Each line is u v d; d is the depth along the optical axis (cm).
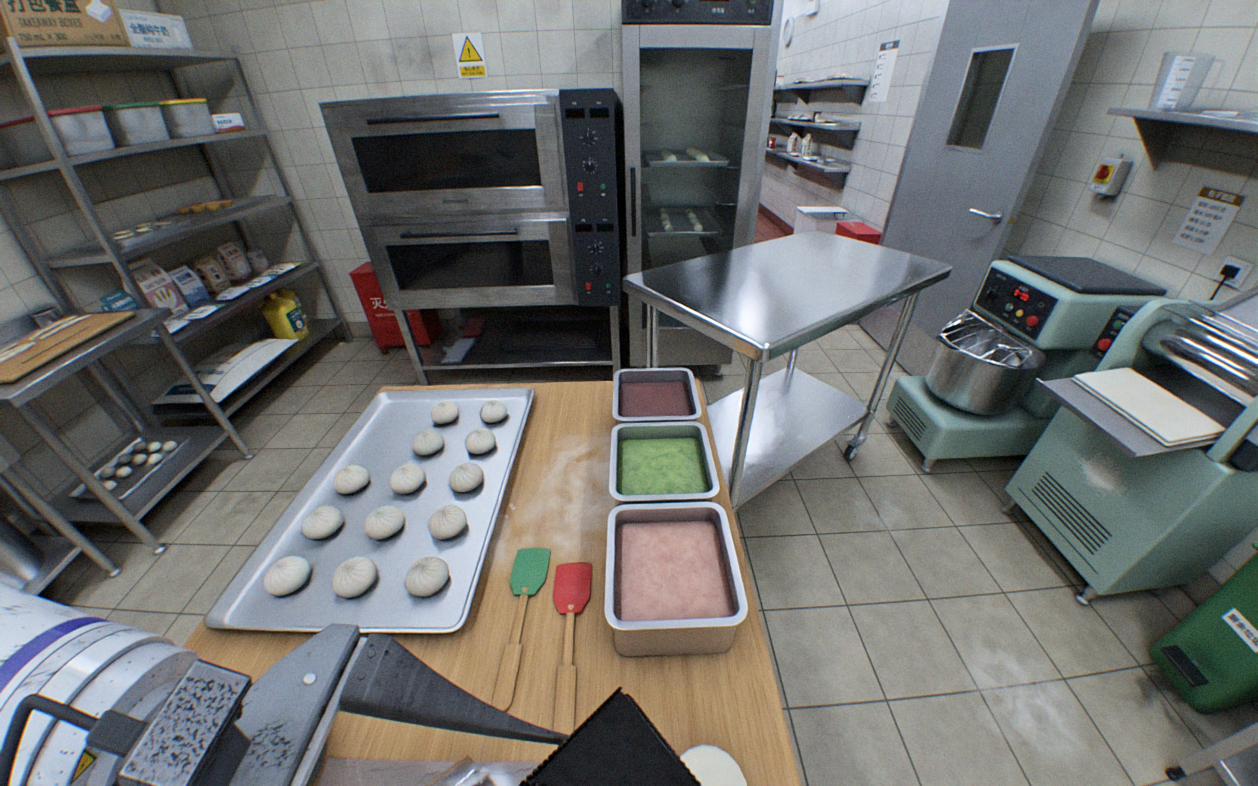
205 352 234.5
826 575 152.6
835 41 392.6
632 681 53.3
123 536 162.8
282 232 266.9
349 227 267.7
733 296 122.3
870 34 333.7
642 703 51.2
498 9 207.3
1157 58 139.8
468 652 56.1
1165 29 135.1
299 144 237.9
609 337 268.0
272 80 218.1
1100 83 163.2
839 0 378.5
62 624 16.2
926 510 176.1
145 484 161.7
